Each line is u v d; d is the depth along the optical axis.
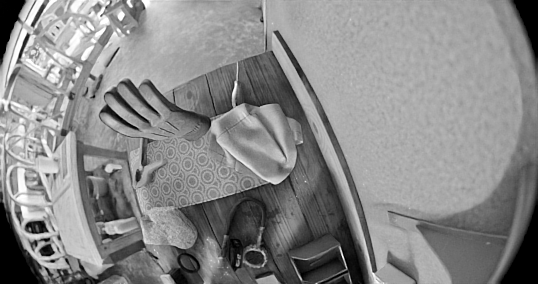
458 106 0.066
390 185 0.194
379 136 0.198
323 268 0.323
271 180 0.390
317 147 0.426
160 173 0.402
